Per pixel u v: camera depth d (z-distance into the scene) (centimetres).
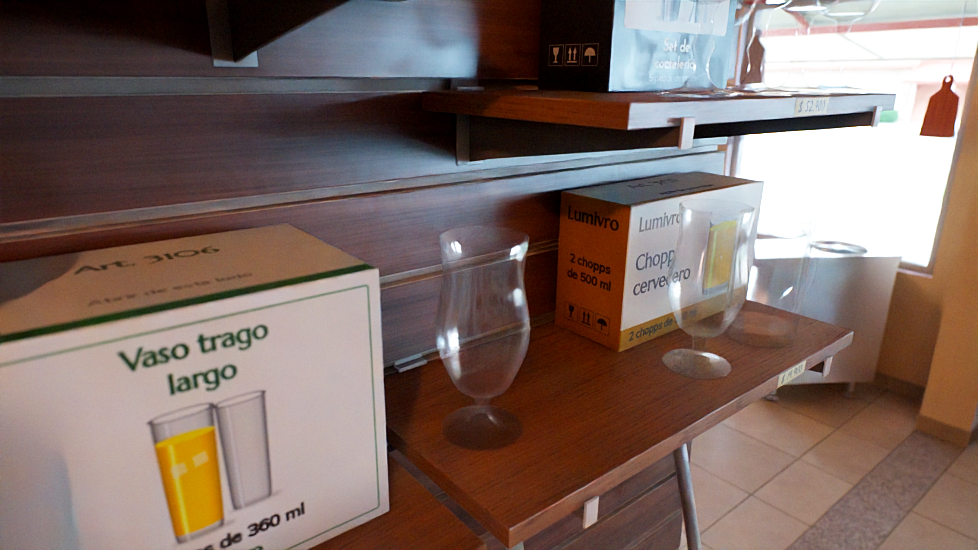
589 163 78.6
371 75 55.7
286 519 39.2
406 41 57.0
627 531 103.6
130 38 43.6
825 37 640.6
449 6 59.0
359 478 42.0
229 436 35.4
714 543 224.4
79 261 39.5
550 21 63.6
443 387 61.9
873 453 278.5
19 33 39.8
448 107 55.9
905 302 322.5
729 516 238.3
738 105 48.5
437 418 56.4
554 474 48.7
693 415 57.4
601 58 59.4
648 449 52.1
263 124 50.7
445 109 56.3
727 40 69.7
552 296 78.0
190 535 35.4
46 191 42.6
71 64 41.8
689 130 44.1
